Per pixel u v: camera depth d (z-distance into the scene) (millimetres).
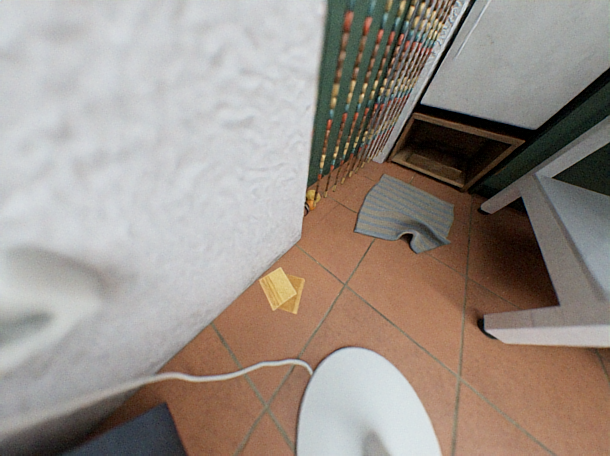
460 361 363
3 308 83
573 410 321
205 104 133
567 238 355
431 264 535
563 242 358
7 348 95
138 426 224
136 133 112
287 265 489
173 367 318
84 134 95
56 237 109
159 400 288
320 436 262
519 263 568
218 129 151
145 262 170
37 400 162
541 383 347
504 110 610
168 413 273
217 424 275
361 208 685
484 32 546
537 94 546
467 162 1052
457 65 624
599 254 319
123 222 135
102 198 117
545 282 523
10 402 144
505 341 372
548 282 524
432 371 347
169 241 178
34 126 82
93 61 84
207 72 122
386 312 421
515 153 678
